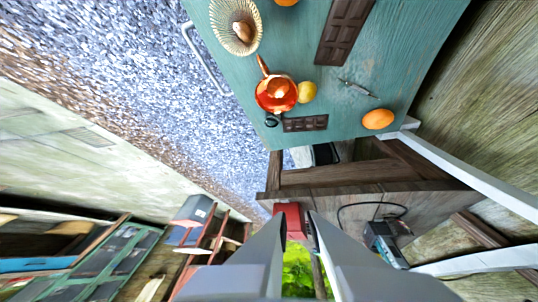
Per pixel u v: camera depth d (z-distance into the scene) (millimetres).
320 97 362
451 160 331
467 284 514
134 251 3120
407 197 365
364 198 386
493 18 302
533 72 273
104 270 2658
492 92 310
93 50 835
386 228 488
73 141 1390
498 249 344
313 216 97
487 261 375
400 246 751
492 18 303
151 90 969
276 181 503
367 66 309
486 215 378
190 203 2081
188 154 1461
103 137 1325
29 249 2493
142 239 3120
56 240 2650
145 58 835
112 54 839
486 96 318
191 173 1746
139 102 1038
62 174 1851
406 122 442
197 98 990
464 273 478
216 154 1448
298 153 1073
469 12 327
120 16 729
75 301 2439
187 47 777
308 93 314
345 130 438
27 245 2486
